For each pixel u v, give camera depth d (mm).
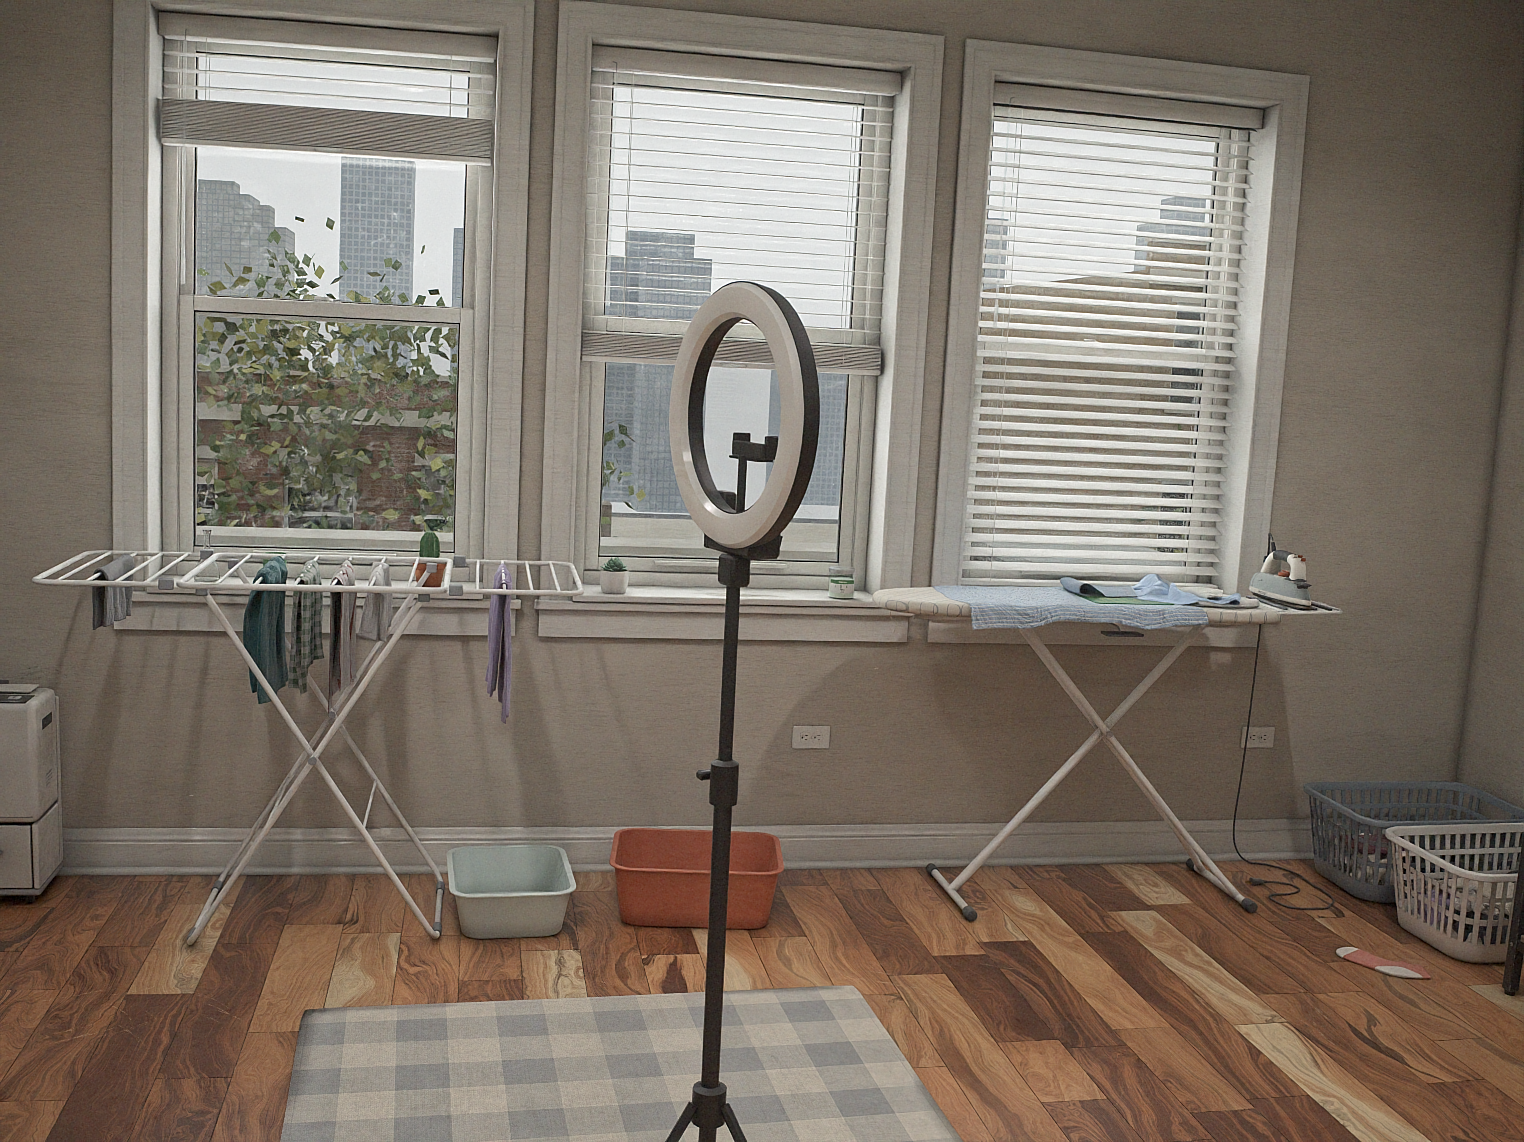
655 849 4195
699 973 3633
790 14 4087
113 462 3913
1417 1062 3309
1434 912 3987
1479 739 4743
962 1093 3082
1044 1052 3290
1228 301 4622
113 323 3861
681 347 1999
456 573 4301
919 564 4394
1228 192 4600
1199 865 4500
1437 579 4730
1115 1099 3084
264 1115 2835
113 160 3802
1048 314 4459
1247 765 4699
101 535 3951
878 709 4438
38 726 3761
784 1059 3192
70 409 3889
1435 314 4591
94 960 3494
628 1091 3013
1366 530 4655
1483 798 4634
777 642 4348
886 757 4465
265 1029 3197
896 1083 3107
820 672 4387
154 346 3974
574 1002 3422
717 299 1907
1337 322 4532
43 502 3911
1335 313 4526
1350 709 4740
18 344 3841
